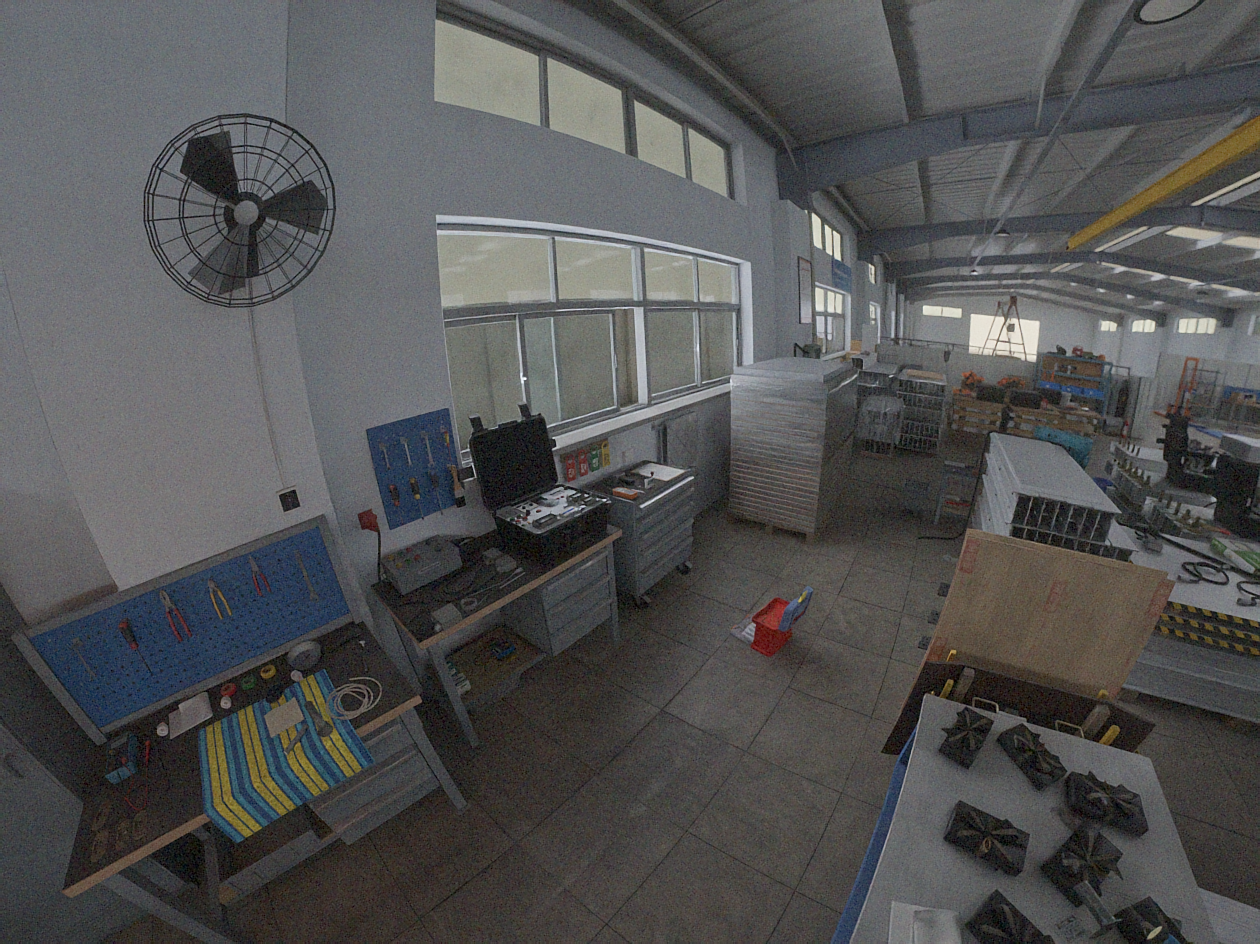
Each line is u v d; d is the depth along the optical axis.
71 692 0.661
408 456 1.847
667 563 2.949
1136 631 0.872
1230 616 0.886
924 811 0.793
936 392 5.318
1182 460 2.237
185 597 0.980
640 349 3.396
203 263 0.724
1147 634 0.843
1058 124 1.932
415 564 1.787
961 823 0.701
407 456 1.884
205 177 0.658
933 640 1.461
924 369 9.051
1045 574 1.116
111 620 0.777
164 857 0.766
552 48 2.042
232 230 0.793
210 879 0.789
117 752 0.668
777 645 2.347
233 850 0.902
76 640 0.686
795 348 4.980
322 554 1.397
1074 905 0.437
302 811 1.059
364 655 1.351
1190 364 6.577
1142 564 1.367
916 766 0.936
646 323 3.324
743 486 3.755
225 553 1.092
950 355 8.492
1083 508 1.499
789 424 3.305
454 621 1.551
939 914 0.529
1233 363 5.681
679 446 3.506
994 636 1.272
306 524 1.332
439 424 1.990
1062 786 0.697
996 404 5.139
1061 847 0.541
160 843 0.539
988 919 0.474
